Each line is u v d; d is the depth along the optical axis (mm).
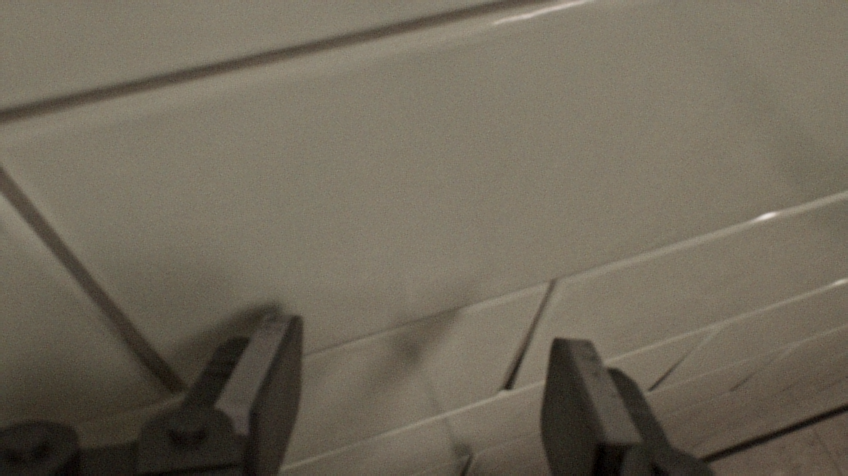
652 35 110
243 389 106
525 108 116
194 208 109
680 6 106
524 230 155
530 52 104
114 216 104
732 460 1080
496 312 195
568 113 121
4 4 70
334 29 88
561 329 229
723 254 218
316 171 111
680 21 109
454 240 148
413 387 230
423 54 97
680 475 90
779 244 229
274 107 96
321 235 129
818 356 484
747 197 183
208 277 128
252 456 103
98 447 97
